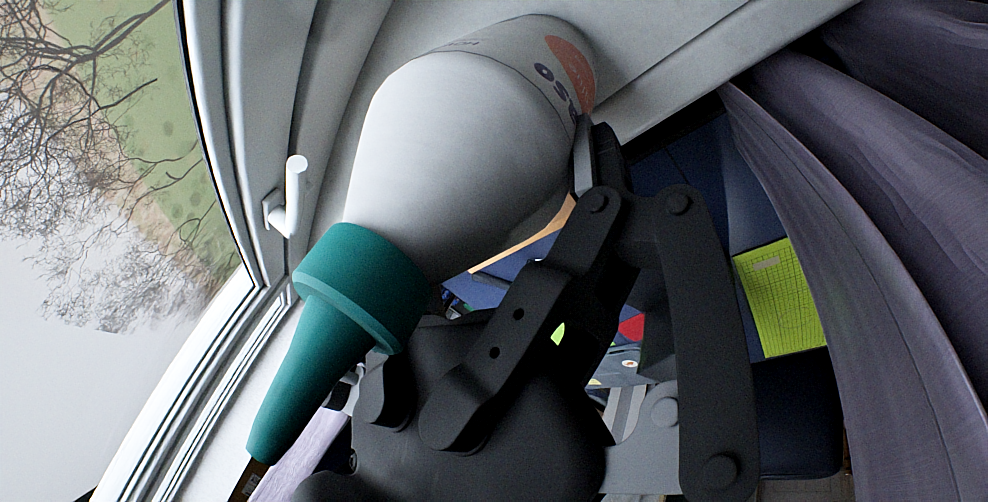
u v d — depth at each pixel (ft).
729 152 0.933
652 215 0.182
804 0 0.220
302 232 1.409
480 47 0.248
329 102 0.677
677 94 0.465
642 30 0.408
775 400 2.158
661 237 0.171
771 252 1.108
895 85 0.215
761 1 0.265
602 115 0.573
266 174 0.683
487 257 0.281
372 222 0.207
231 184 0.596
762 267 1.193
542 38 0.318
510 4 0.463
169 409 0.919
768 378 2.376
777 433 1.939
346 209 0.230
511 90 0.226
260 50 0.339
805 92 0.287
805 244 0.343
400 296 0.192
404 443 0.217
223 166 0.515
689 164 1.063
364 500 0.166
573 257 0.209
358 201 0.217
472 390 0.177
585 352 0.245
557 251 0.222
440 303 0.396
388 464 0.214
